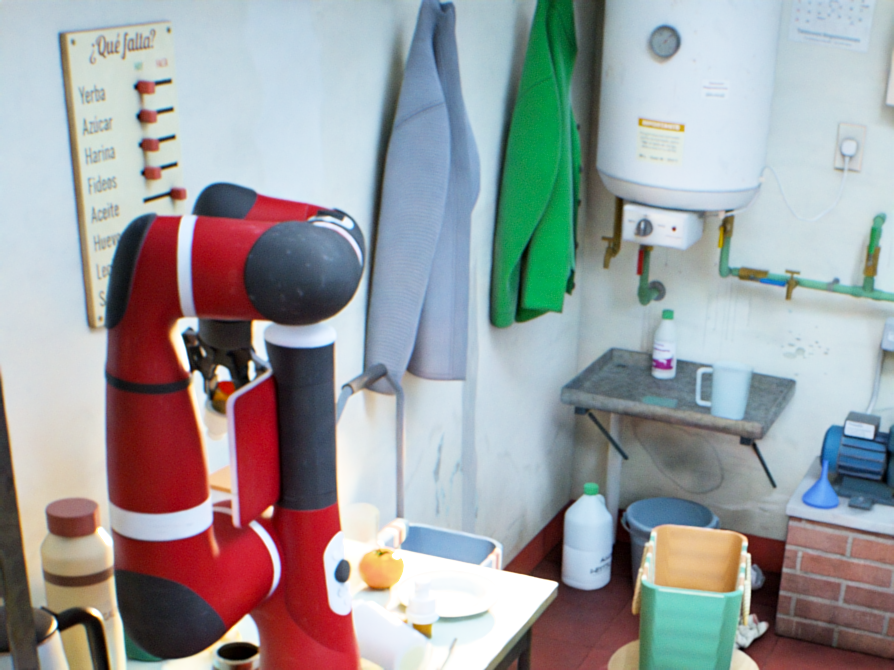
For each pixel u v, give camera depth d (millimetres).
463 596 2452
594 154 4033
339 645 1872
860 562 3912
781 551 4403
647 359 4220
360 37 2687
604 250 4142
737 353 4173
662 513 4267
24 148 1902
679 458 4357
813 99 3826
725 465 4329
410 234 2828
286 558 1806
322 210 1703
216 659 2011
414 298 2874
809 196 3935
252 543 1754
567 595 4165
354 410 2965
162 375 1517
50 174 1959
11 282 1928
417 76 2729
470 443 3607
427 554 3031
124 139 2073
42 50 1898
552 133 3312
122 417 1526
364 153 2790
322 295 1498
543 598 2487
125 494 1566
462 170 2843
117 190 2081
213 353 2009
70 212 2013
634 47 3449
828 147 3868
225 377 2476
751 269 3973
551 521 4363
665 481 4400
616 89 3528
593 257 4159
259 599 1775
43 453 2060
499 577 2539
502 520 3946
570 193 3410
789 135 3880
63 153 1976
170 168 2190
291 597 1828
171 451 1553
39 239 1964
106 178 2052
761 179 3671
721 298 4116
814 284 3944
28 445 2026
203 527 1622
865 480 3971
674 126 3489
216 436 2130
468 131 2858
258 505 1721
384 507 3198
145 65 2086
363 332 2935
